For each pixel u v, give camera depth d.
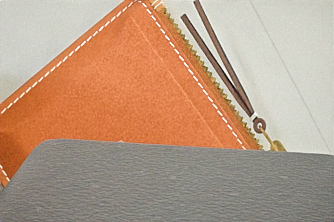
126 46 0.306
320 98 0.312
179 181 0.058
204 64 0.313
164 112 0.299
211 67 0.313
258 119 0.297
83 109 0.298
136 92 0.301
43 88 0.302
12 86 0.306
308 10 0.323
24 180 0.057
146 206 0.052
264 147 0.304
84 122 0.296
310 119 0.309
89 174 0.059
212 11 0.321
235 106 0.303
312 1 0.325
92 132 0.295
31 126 0.294
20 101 0.301
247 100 0.300
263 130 0.295
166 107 0.300
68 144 0.068
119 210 0.051
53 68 0.307
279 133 0.306
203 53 0.315
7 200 0.052
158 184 0.057
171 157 0.065
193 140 0.296
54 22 0.316
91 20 0.317
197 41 0.307
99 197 0.054
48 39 0.313
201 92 0.302
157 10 0.313
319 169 0.064
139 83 0.302
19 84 0.307
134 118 0.297
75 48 0.310
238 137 0.297
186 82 0.303
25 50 0.311
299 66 0.315
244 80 0.312
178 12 0.320
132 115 0.297
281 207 0.053
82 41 0.311
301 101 0.311
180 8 0.321
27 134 0.293
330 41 0.320
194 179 0.059
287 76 0.314
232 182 0.059
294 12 0.323
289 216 0.052
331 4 0.325
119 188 0.056
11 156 0.293
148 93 0.301
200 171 0.061
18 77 0.308
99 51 0.306
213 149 0.069
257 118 0.298
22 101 0.301
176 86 0.303
